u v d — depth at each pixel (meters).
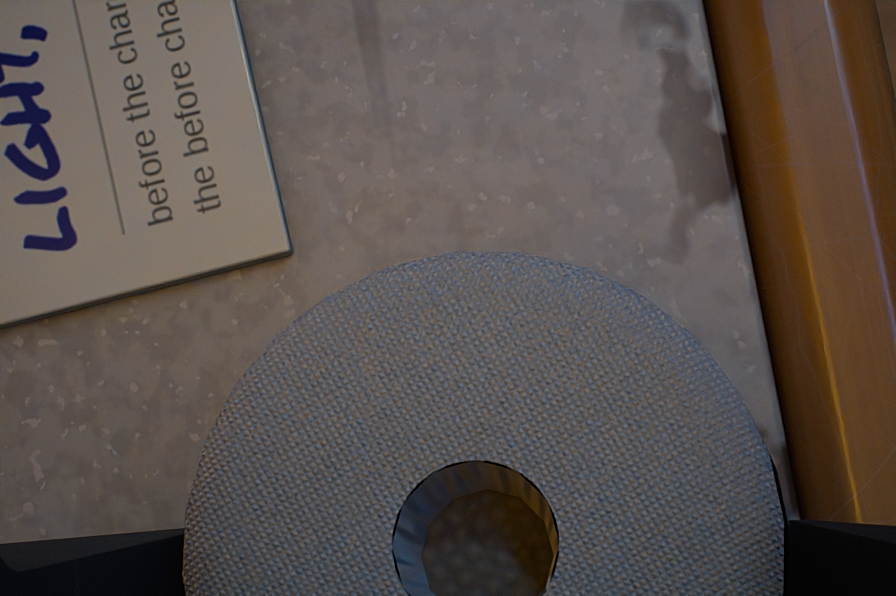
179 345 0.268
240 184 0.268
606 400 0.186
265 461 0.188
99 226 0.269
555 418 0.186
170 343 0.268
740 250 0.264
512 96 0.269
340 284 0.268
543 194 0.267
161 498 0.266
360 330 0.189
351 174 0.270
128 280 0.268
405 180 0.269
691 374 0.186
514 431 0.186
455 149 0.269
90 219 0.269
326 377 0.188
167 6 0.272
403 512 0.187
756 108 0.267
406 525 0.189
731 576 0.183
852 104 0.266
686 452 0.185
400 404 0.187
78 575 0.172
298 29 0.273
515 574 0.194
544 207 0.267
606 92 0.269
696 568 0.183
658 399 0.186
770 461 0.188
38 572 0.163
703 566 0.183
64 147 0.271
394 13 0.272
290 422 0.188
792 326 0.263
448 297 0.189
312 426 0.188
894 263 0.263
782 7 0.268
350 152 0.270
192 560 0.188
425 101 0.270
